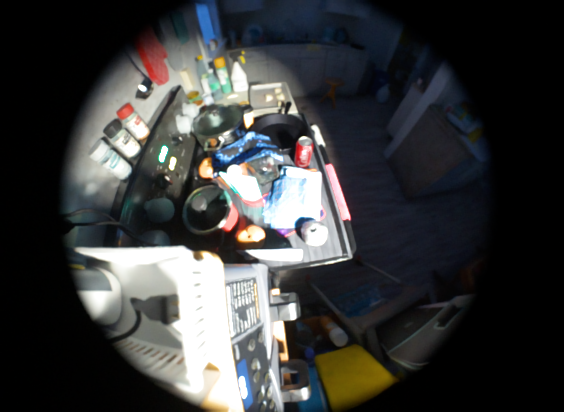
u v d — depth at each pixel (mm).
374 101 2432
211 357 94
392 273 1190
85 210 130
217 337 109
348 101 2377
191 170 610
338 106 2288
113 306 96
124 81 276
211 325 114
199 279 116
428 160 1121
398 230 1366
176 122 496
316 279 1218
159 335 103
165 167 433
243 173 565
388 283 1154
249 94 874
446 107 863
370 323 440
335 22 1546
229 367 98
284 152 599
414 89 1220
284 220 497
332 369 360
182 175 537
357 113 2211
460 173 992
